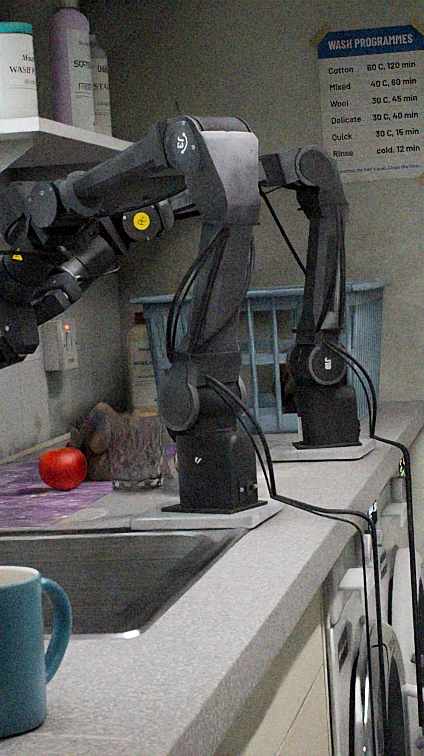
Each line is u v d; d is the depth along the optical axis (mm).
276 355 2778
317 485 2116
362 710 2246
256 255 3341
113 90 3370
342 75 3278
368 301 2952
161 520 1808
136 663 1204
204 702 1085
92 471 2293
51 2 3040
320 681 1911
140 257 3387
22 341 2062
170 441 2311
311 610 1867
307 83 3295
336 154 3293
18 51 2189
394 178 3275
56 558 1817
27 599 1030
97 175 1924
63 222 1993
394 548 3080
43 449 2786
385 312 3301
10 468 2529
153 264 3383
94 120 2680
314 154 2369
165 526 1807
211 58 3327
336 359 2395
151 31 3346
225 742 1348
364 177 3286
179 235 3368
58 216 1979
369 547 2369
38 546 1820
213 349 1815
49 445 2844
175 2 3332
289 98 3304
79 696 1119
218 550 1645
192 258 3366
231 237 1780
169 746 987
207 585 1486
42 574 1820
